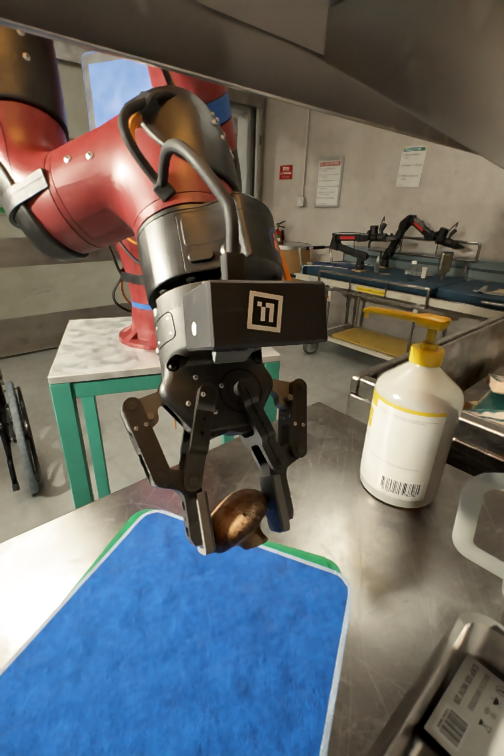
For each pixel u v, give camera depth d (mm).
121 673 278
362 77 101
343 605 331
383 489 448
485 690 270
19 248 2989
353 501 456
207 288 170
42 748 239
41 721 251
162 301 255
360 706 268
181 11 103
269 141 4149
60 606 323
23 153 312
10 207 314
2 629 309
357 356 3439
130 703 262
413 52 90
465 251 2936
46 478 1809
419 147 3003
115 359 775
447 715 256
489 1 77
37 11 84
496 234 2753
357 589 350
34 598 334
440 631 317
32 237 325
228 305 174
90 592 335
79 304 3428
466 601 342
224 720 254
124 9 94
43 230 318
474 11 80
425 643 308
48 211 308
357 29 99
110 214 307
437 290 2489
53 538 394
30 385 2719
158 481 226
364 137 3326
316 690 272
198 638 302
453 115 87
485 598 346
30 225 316
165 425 2273
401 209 3233
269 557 375
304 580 353
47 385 2726
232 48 115
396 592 349
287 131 3935
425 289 2469
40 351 3342
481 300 2290
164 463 230
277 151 4099
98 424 1137
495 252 2785
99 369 726
